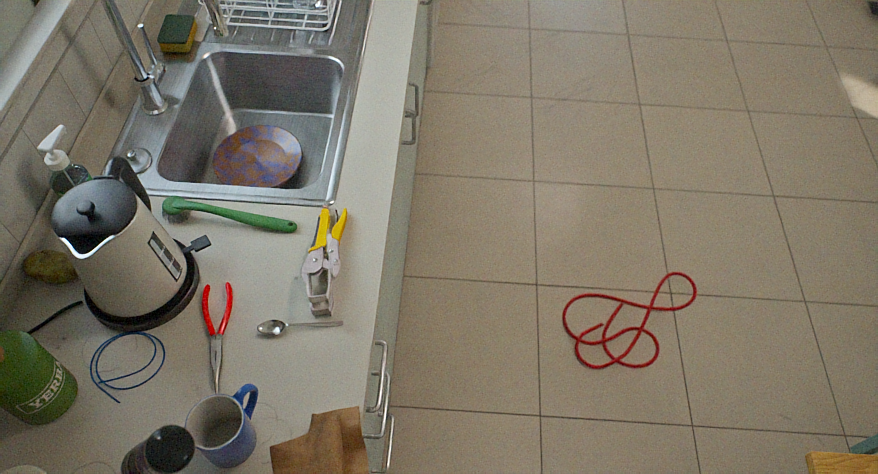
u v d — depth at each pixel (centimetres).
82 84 127.1
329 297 106.7
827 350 208.0
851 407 197.1
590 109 268.8
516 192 242.2
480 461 184.8
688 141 259.8
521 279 220.3
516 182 245.0
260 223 118.7
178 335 107.3
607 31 298.6
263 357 105.5
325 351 106.4
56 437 97.1
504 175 246.8
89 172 126.7
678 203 241.3
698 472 184.7
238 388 102.3
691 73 283.5
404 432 189.0
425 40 248.3
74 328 107.5
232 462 93.2
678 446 188.8
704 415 194.4
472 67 281.7
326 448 93.6
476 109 266.9
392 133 135.1
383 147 132.8
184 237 118.6
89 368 103.5
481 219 234.4
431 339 206.4
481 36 294.0
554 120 264.5
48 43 117.5
